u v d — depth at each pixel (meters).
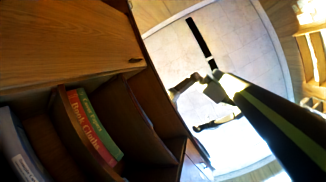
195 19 2.474
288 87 2.093
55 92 0.127
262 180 1.541
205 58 2.465
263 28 2.247
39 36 0.087
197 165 0.494
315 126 0.054
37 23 0.079
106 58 0.331
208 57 2.401
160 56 2.633
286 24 1.498
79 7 0.237
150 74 0.660
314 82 1.001
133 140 0.415
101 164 0.128
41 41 0.093
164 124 0.669
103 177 0.139
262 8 1.970
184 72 2.574
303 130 0.067
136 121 0.401
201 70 2.519
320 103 0.941
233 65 2.412
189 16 2.406
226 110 2.483
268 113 0.150
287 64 1.925
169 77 2.629
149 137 0.398
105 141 0.205
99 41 0.319
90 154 0.129
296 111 0.098
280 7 1.432
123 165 0.414
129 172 0.372
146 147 0.406
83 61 0.223
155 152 0.402
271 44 2.238
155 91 0.662
